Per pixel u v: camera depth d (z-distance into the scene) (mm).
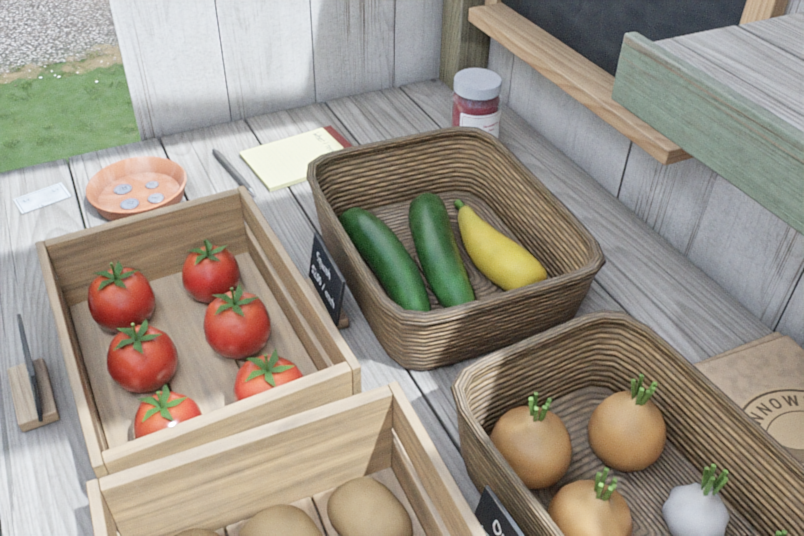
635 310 848
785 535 544
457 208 969
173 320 807
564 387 735
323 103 1196
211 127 1133
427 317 696
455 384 635
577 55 983
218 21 1047
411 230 898
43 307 830
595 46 952
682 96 536
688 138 542
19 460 678
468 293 810
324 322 689
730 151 510
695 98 525
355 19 1140
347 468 647
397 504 602
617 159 996
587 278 752
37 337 795
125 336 714
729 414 630
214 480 580
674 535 618
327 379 639
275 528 570
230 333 729
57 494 652
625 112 869
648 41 561
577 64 962
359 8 1132
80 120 2818
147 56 1032
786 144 466
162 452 593
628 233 956
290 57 1132
